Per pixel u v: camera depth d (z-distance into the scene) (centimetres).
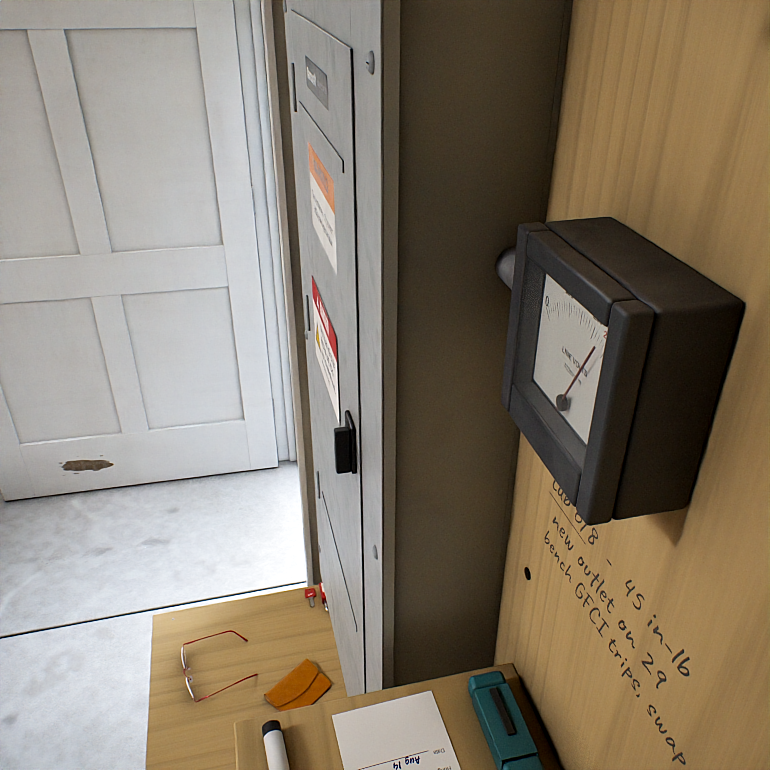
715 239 27.7
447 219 40.1
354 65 39.9
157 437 264.5
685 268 28.9
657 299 26.5
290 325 140.6
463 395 46.6
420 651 58.7
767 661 27.8
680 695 34.0
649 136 31.0
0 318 232.1
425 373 45.0
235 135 216.6
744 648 29.1
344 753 50.3
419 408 46.3
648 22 30.2
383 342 42.1
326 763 49.8
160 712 133.4
